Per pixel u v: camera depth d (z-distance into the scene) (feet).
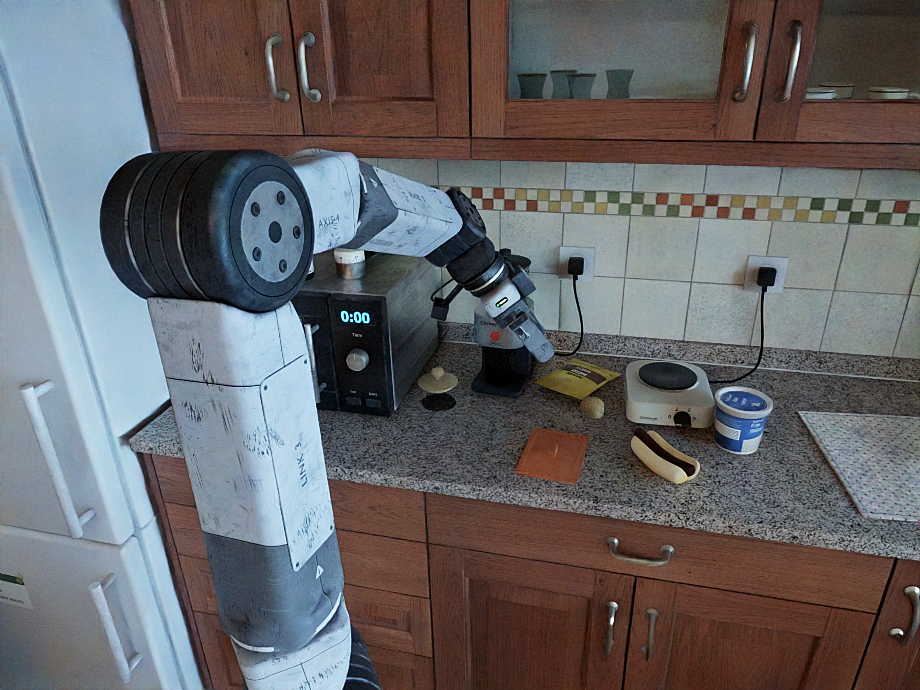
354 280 4.465
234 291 1.447
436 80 3.831
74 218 3.929
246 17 3.957
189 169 1.434
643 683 4.324
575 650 4.371
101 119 4.065
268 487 1.669
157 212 1.420
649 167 4.750
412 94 3.923
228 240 1.398
